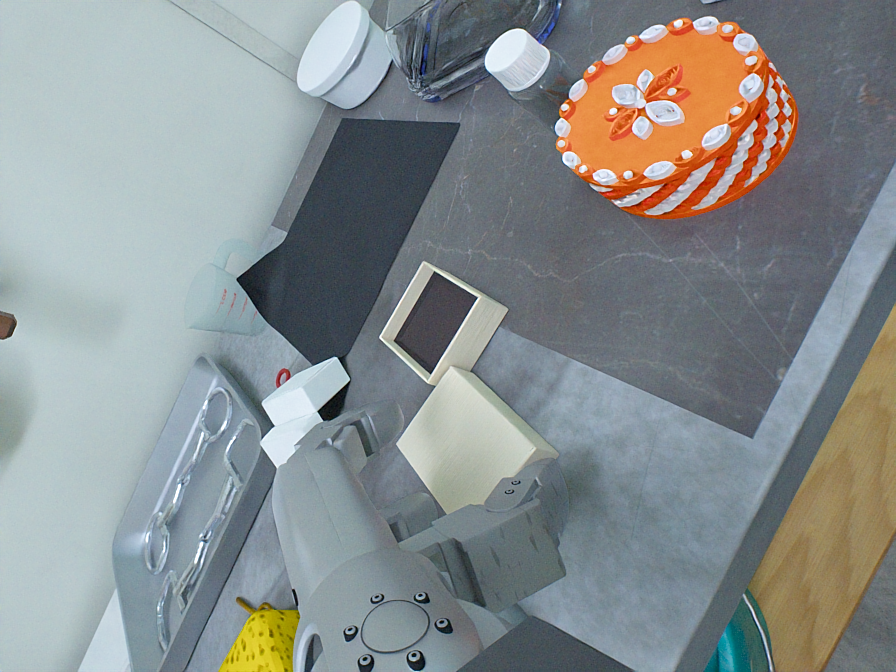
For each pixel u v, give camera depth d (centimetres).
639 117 28.6
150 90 63.3
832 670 73.7
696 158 25.6
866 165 24.2
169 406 74.6
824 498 66.8
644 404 28.3
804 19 28.4
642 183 27.7
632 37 30.5
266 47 67.8
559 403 32.1
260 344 64.3
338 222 59.0
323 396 45.4
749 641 59.1
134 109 63.1
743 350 25.5
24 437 66.9
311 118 73.2
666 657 24.0
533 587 17.9
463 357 37.0
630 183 27.9
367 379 46.7
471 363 37.6
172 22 62.5
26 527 69.9
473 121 46.9
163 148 65.6
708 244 28.3
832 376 23.3
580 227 34.8
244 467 57.4
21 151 59.1
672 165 26.4
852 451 66.2
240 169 70.6
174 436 69.8
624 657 25.3
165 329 71.5
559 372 32.8
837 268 23.8
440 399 36.2
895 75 24.5
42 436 67.9
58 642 76.1
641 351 29.2
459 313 38.6
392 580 13.9
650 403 28.1
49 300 64.2
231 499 55.8
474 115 47.1
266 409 48.3
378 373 45.8
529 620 10.7
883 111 24.4
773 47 29.1
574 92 32.7
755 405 24.4
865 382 67.4
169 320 71.5
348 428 26.9
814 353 23.6
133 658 55.5
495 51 34.6
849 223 24.0
